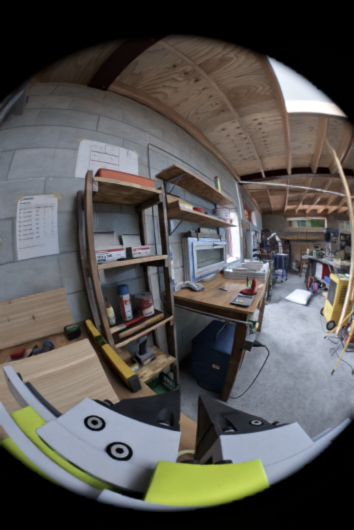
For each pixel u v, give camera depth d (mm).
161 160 916
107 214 682
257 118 764
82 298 618
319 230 3607
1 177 226
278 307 1995
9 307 312
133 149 726
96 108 439
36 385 77
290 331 1294
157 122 829
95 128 502
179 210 787
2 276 324
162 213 671
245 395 719
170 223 995
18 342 322
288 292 2512
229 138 1328
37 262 452
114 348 509
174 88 549
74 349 140
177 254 1112
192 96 652
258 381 809
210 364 846
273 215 5210
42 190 415
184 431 140
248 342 570
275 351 1082
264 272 984
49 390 87
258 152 1501
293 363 816
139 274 865
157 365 758
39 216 432
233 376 659
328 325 935
